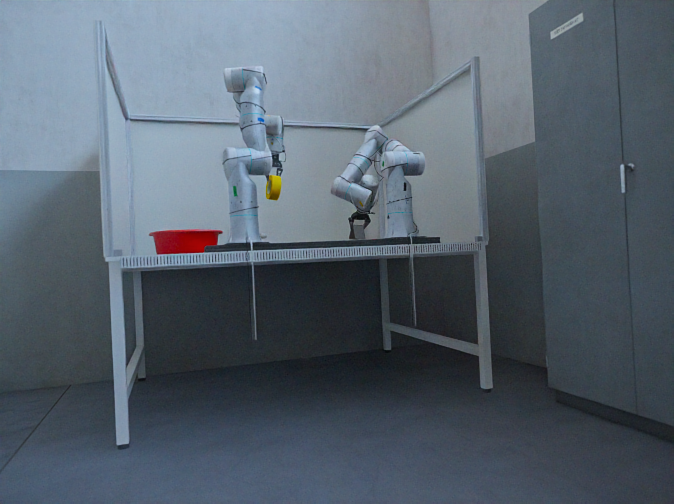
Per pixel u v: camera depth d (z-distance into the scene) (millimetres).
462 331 3804
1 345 3027
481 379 2532
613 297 1936
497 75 3282
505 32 3188
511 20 3130
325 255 2216
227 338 3469
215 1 3503
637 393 1854
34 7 3133
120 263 1949
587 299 2056
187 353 3379
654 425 1838
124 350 1980
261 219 3461
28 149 3101
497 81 3284
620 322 1911
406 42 3990
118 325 1975
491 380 2516
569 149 2113
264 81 2269
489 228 3433
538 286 3003
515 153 3148
